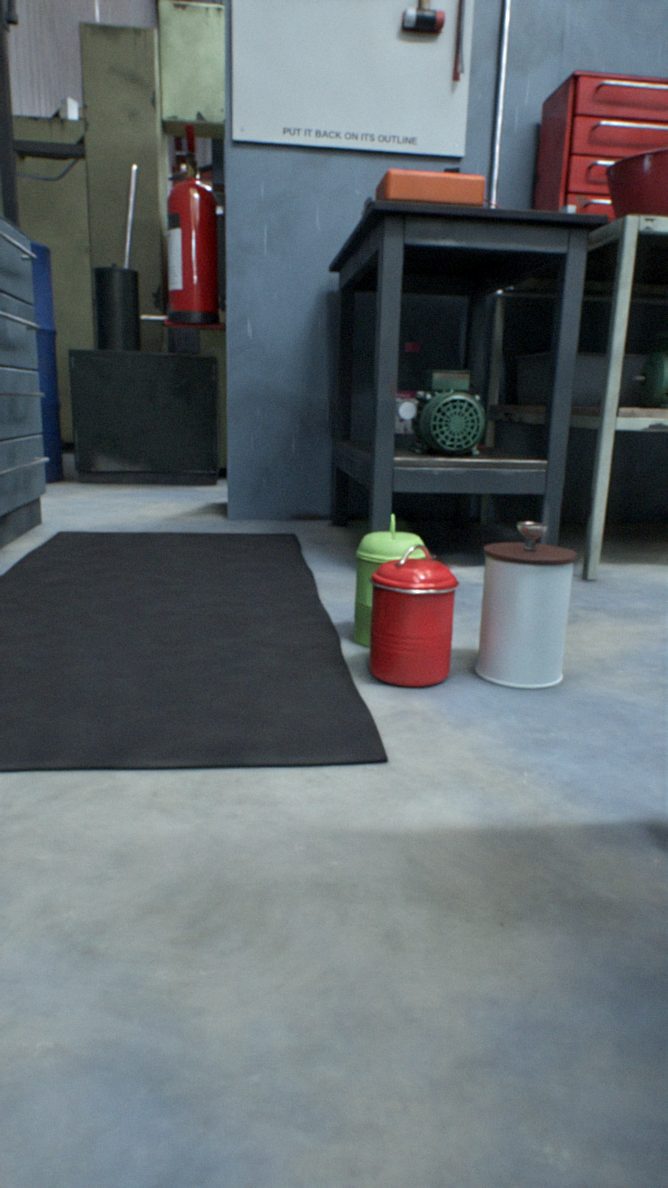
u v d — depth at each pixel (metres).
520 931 0.515
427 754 0.771
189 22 3.106
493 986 0.465
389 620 0.933
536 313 2.193
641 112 1.867
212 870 0.571
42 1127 0.368
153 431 2.985
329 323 2.130
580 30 2.025
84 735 0.778
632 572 1.668
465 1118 0.379
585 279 2.115
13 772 0.709
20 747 0.747
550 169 1.966
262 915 0.523
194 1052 0.412
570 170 1.882
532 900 0.548
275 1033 0.426
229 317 2.091
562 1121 0.379
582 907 0.542
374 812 0.659
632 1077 0.405
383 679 0.958
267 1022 0.433
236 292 2.079
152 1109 0.379
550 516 1.577
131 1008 0.440
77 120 4.023
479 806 0.674
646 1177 0.352
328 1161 0.355
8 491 1.702
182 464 3.029
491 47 2.008
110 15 8.006
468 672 1.012
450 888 0.559
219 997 0.451
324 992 0.457
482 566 1.683
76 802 0.661
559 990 0.464
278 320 2.110
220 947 0.492
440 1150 0.362
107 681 0.926
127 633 1.115
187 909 0.527
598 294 2.202
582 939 0.509
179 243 2.154
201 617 1.208
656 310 2.234
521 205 2.115
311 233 2.067
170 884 0.553
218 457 3.069
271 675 0.963
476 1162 0.357
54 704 0.853
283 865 0.580
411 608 0.919
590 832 0.638
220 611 1.245
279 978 0.467
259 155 2.003
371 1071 0.404
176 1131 0.368
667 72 2.078
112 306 2.962
